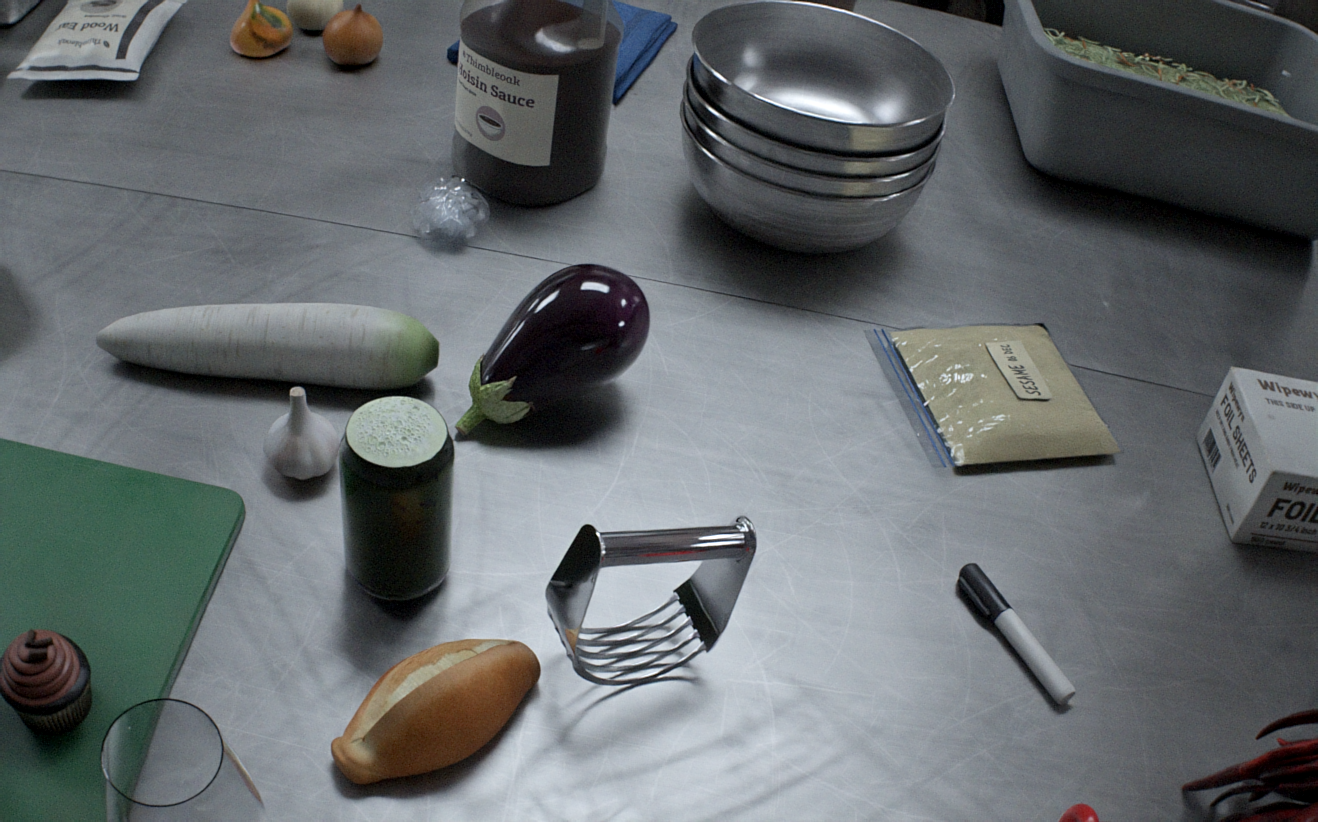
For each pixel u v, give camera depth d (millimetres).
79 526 861
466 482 970
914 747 839
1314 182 1390
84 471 901
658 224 1270
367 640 846
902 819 794
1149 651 928
